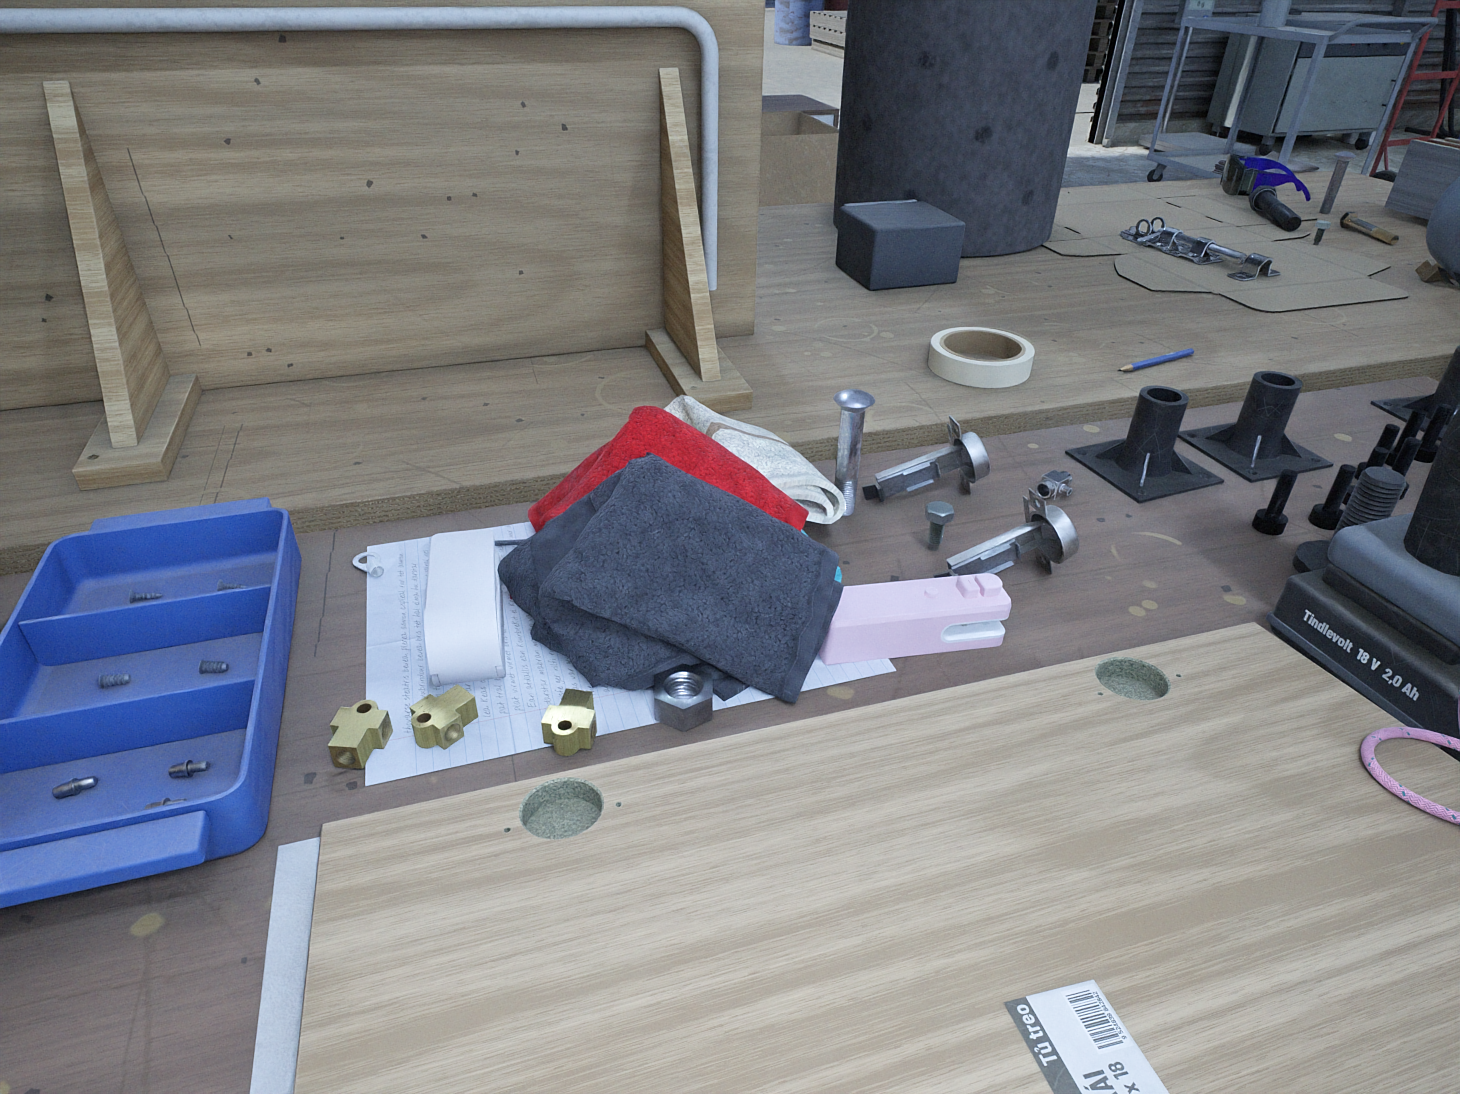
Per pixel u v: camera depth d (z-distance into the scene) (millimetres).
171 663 500
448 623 470
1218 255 1205
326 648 520
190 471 723
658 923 346
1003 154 1158
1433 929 340
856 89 1202
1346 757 421
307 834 414
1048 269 1194
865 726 444
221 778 434
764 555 503
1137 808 395
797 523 544
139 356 755
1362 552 485
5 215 730
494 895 358
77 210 702
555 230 864
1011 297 1100
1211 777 410
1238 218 1414
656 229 892
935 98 1129
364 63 747
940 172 1172
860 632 504
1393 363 954
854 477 628
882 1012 313
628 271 906
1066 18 1095
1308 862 368
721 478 548
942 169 1170
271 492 699
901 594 519
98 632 493
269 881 393
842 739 436
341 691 491
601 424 803
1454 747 422
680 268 850
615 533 487
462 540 529
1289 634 530
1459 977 322
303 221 796
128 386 719
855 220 1114
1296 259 1238
